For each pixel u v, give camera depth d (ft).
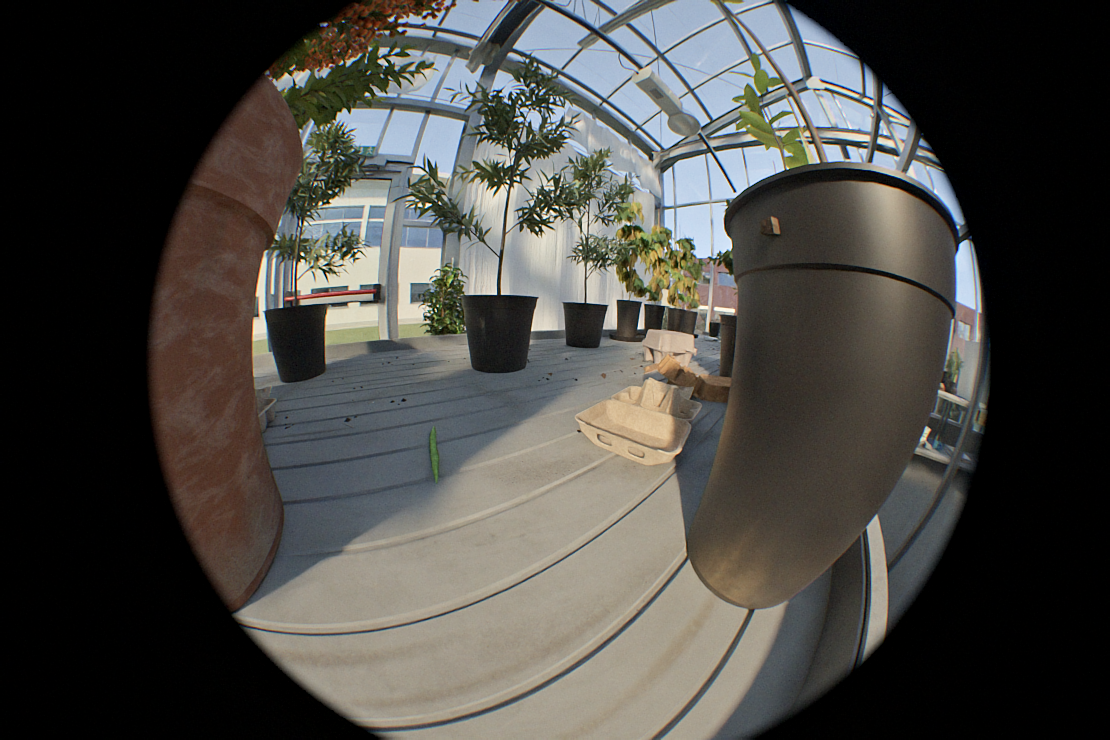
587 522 0.543
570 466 0.790
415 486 0.583
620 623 0.268
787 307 0.218
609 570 0.394
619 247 2.655
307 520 0.294
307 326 1.148
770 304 0.249
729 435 0.357
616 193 2.852
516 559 0.413
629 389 1.355
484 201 4.989
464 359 2.246
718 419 1.176
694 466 0.774
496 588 0.338
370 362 1.880
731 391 0.385
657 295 4.663
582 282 7.597
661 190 9.679
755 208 0.229
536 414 1.189
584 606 0.306
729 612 0.230
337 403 0.979
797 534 0.179
